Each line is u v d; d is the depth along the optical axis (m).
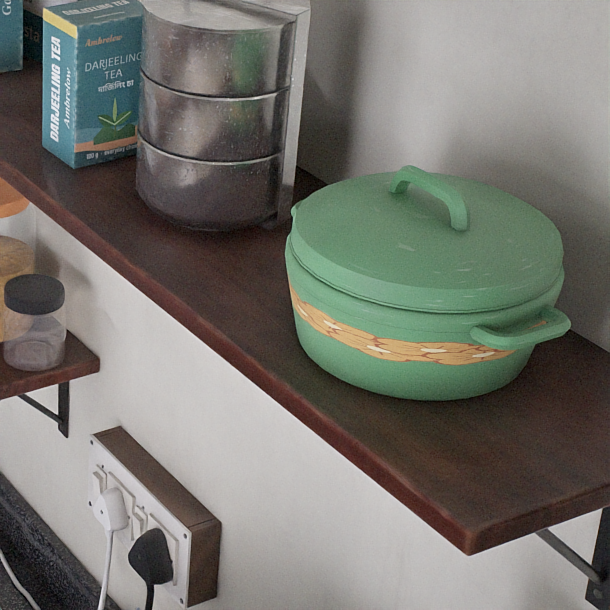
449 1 1.165
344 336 1.032
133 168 1.358
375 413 1.030
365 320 1.012
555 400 1.047
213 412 1.591
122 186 1.327
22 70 1.556
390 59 1.235
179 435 1.663
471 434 1.011
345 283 1.014
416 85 1.215
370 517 1.395
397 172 1.069
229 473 1.590
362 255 1.013
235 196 1.229
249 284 1.180
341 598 1.464
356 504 1.409
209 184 1.224
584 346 1.108
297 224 1.065
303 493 1.480
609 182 1.071
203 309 1.146
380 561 1.397
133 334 1.703
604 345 1.108
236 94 1.188
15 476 2.079
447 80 1.184
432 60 1.194
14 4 1.522
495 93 1.144
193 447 1.643
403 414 1.029
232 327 1.124
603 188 1.077
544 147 1.114
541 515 0.949
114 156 1.371
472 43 1.154
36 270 1.881
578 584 1.186
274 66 1.188
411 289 0.993
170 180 1.236
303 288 1.048
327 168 1.335
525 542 1.225
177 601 1.664
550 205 1.122
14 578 2.026
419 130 1.223
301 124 1.353
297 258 1.054
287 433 1.480
